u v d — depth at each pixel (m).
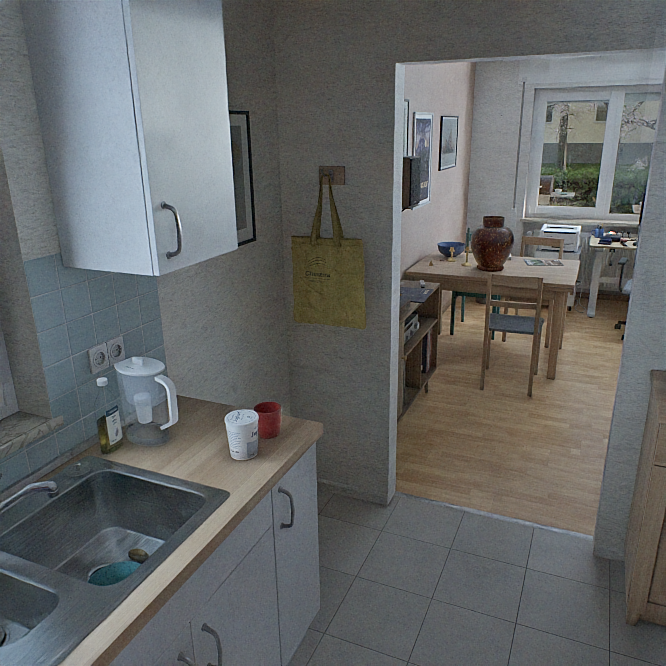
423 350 4.104
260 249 2.637
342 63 2.453
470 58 2.256
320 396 3.002
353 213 2.634
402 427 3.813
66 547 1.603
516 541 2.756
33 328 1.609
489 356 4.654
